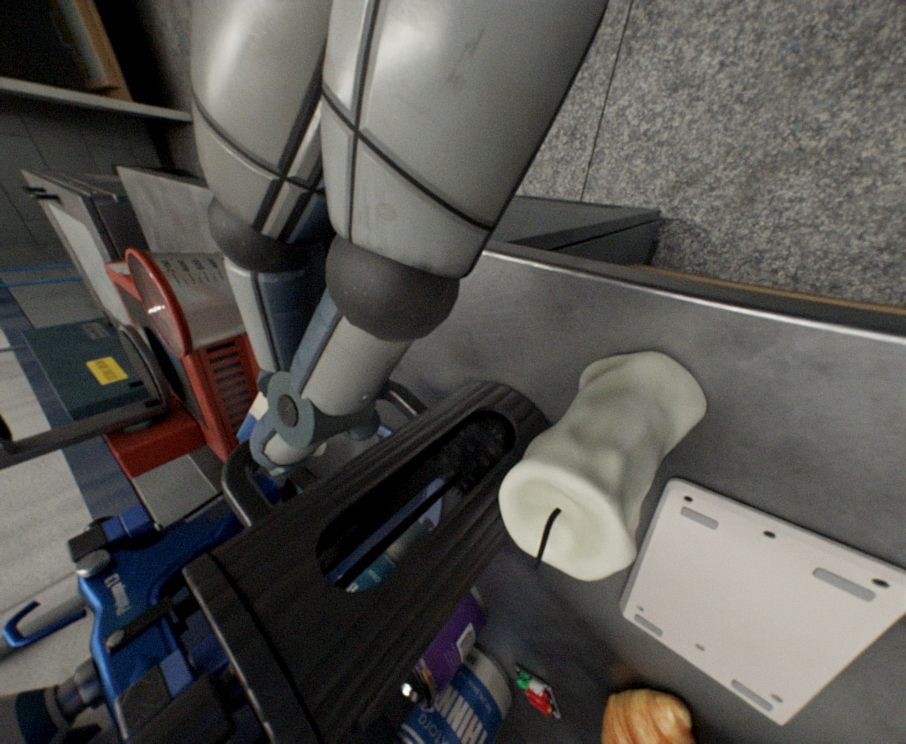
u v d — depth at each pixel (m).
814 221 0.732
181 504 0.729
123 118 2.414
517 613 0.354
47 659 0.517
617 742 0.274
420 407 0.264
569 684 0.341
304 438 0.069
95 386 0.895
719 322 0.159
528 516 0.128
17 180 2.201
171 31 1.998
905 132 0.640
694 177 0.816
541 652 0.352
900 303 0.708
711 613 0.204
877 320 0.140
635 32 0.796
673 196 0.851
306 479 0.580
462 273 0.053
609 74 0.846
